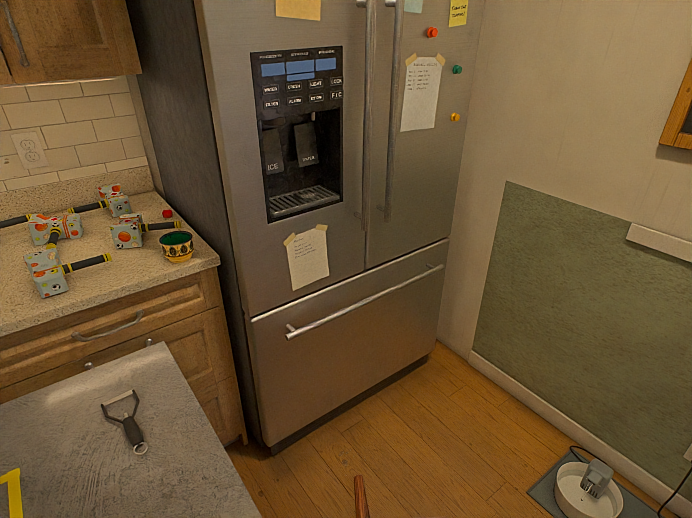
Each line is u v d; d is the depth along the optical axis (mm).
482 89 1650
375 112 1288
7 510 731
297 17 1032
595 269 1516
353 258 1498
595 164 1408
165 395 932
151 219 1500
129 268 1232
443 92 1420
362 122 1275
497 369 2033
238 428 1694
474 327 2082
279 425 1644
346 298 1565
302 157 1296
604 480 1521
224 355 1495
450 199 1684
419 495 1613
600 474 1526
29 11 1073
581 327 1629
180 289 1296
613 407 1629
